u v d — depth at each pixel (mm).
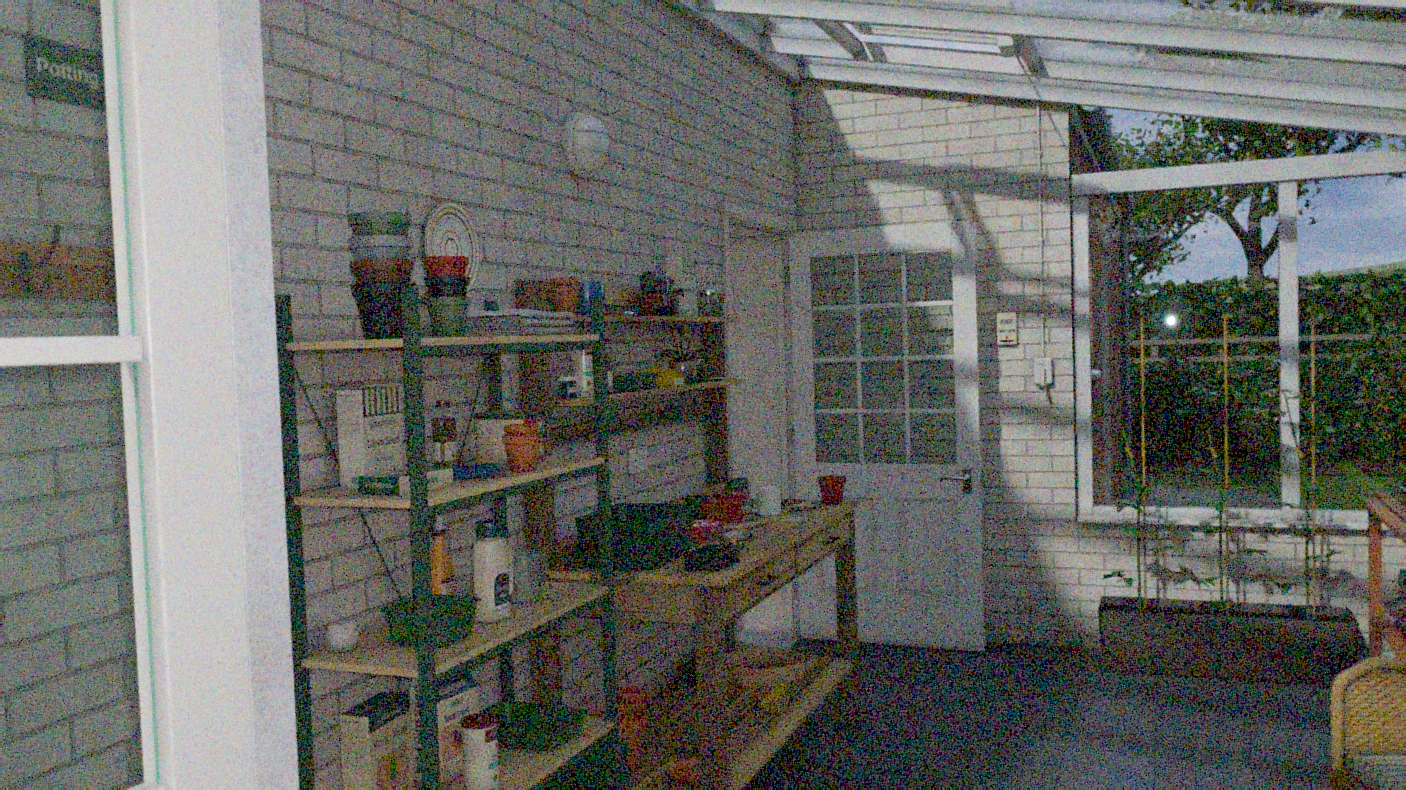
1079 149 6058
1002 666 5245
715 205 4820
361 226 2434
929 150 5620
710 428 4680
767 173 5453
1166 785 3831
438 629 2500
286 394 2426
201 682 1134
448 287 2600
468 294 3110
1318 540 5096
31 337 997
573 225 3665
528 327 2821
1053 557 5512
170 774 1107
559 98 3592
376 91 2759
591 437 3685
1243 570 5212
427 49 2952
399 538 2818
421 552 2324
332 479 2596
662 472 4280
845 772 4039
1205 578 5106
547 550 3341
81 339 1036
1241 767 3964
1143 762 4039
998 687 4940
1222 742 4206
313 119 2554
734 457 4939
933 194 5624
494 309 3174
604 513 3083
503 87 3289
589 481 3742
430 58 2964
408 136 2873
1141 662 5063
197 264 1134
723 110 4922
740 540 3723
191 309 1127
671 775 3329
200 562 1134
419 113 2917
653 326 4223
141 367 1094
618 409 3946
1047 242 5443
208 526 1143
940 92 5586
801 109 5841
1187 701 4674
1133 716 4517
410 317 2303
